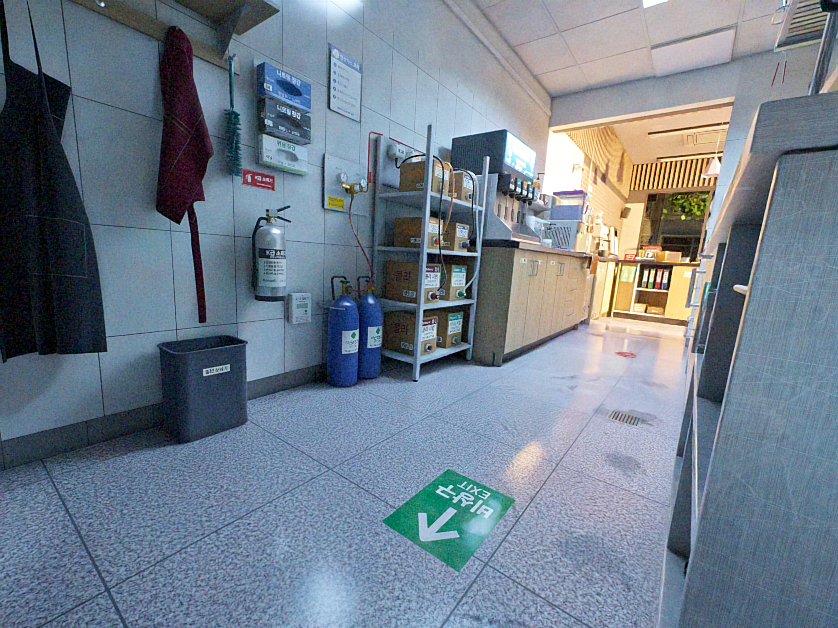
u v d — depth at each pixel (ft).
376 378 7.388
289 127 5.597
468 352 9.029
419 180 7.121
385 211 7.823
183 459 4.245
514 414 6.050
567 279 11.921
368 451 4.643
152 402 4.872
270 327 6.074
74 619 2.427
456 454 4.700
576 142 17.050
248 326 5.767
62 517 3.284
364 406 6.000
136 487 3.725
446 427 5.433
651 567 3.120
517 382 7.679
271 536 3.191
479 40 9.643
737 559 1.124
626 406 6.720
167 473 3.974
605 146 21.492
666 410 6.651
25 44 3.570
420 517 3.524
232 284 5.467
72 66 3.834
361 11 6.567
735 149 11.185
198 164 4.527
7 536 3.055
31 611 2.467
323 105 6.236
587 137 18.369
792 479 1.031
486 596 2.749
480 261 8.727
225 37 4.778
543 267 9.875
